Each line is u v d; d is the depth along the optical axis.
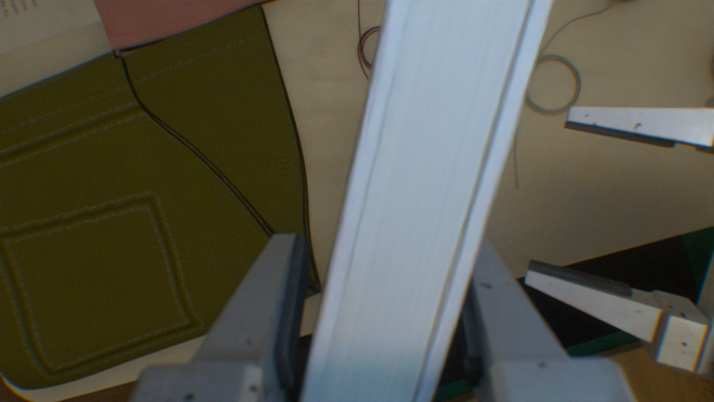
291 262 0.102
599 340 0.527
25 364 0.466
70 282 0.470
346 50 0.460
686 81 0.451
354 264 0.084
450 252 0.082
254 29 0.452
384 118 0.078
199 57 0.454
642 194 0.463
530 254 0.473
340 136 0.468
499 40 0.074
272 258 0.101
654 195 0.463
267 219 0.471
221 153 0.465
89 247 0.471
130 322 0.459
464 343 0.089
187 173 0.462
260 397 0.072
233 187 0.466
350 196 0.078
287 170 0.466
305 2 0.457
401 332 0.087
